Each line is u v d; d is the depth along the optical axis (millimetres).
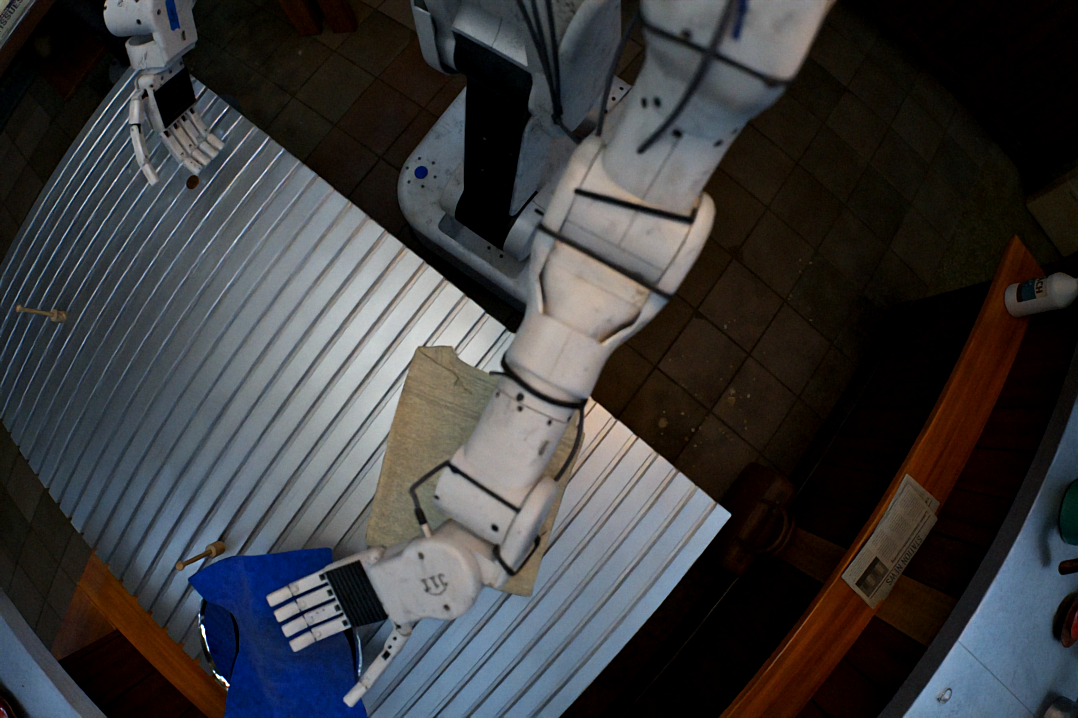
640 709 1282
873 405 1269
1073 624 488
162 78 549
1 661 490
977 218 1494
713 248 1484
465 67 621
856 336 1477
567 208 412
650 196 397
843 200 1492
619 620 708
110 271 719
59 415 704
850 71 1509
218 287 712
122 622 808
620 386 1469
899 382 1212
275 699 609
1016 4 986
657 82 328
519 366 464
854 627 815
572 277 456
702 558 1453
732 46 245
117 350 710
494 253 1260
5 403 704
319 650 615
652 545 704
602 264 454
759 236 1485
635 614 699
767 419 1467
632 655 1442
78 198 717
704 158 365
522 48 542
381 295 712
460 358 710
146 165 560
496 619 698
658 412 1467
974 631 499
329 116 1494
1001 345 834
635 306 458
